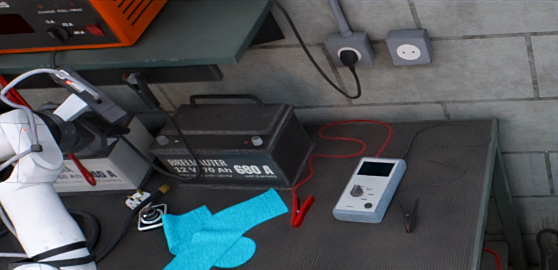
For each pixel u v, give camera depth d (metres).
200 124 1.599
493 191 1.954
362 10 1.519
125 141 1.533
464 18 1.518
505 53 1.595
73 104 1.098
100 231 1.620
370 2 1.499
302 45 1.544
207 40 1.363
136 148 1.560
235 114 1.608
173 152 1.568
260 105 1.607
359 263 1.463
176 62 1.333
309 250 1.504
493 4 1.482
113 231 1.615
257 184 1.646
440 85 1.696
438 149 1.691
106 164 1.612
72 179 1.667
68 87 1.090
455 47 1.590
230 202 1.640
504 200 1.987
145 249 1.562
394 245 1.487
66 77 1.046
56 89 1.802
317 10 1.527
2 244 1.625
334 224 1.551
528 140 1.846
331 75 1.692
